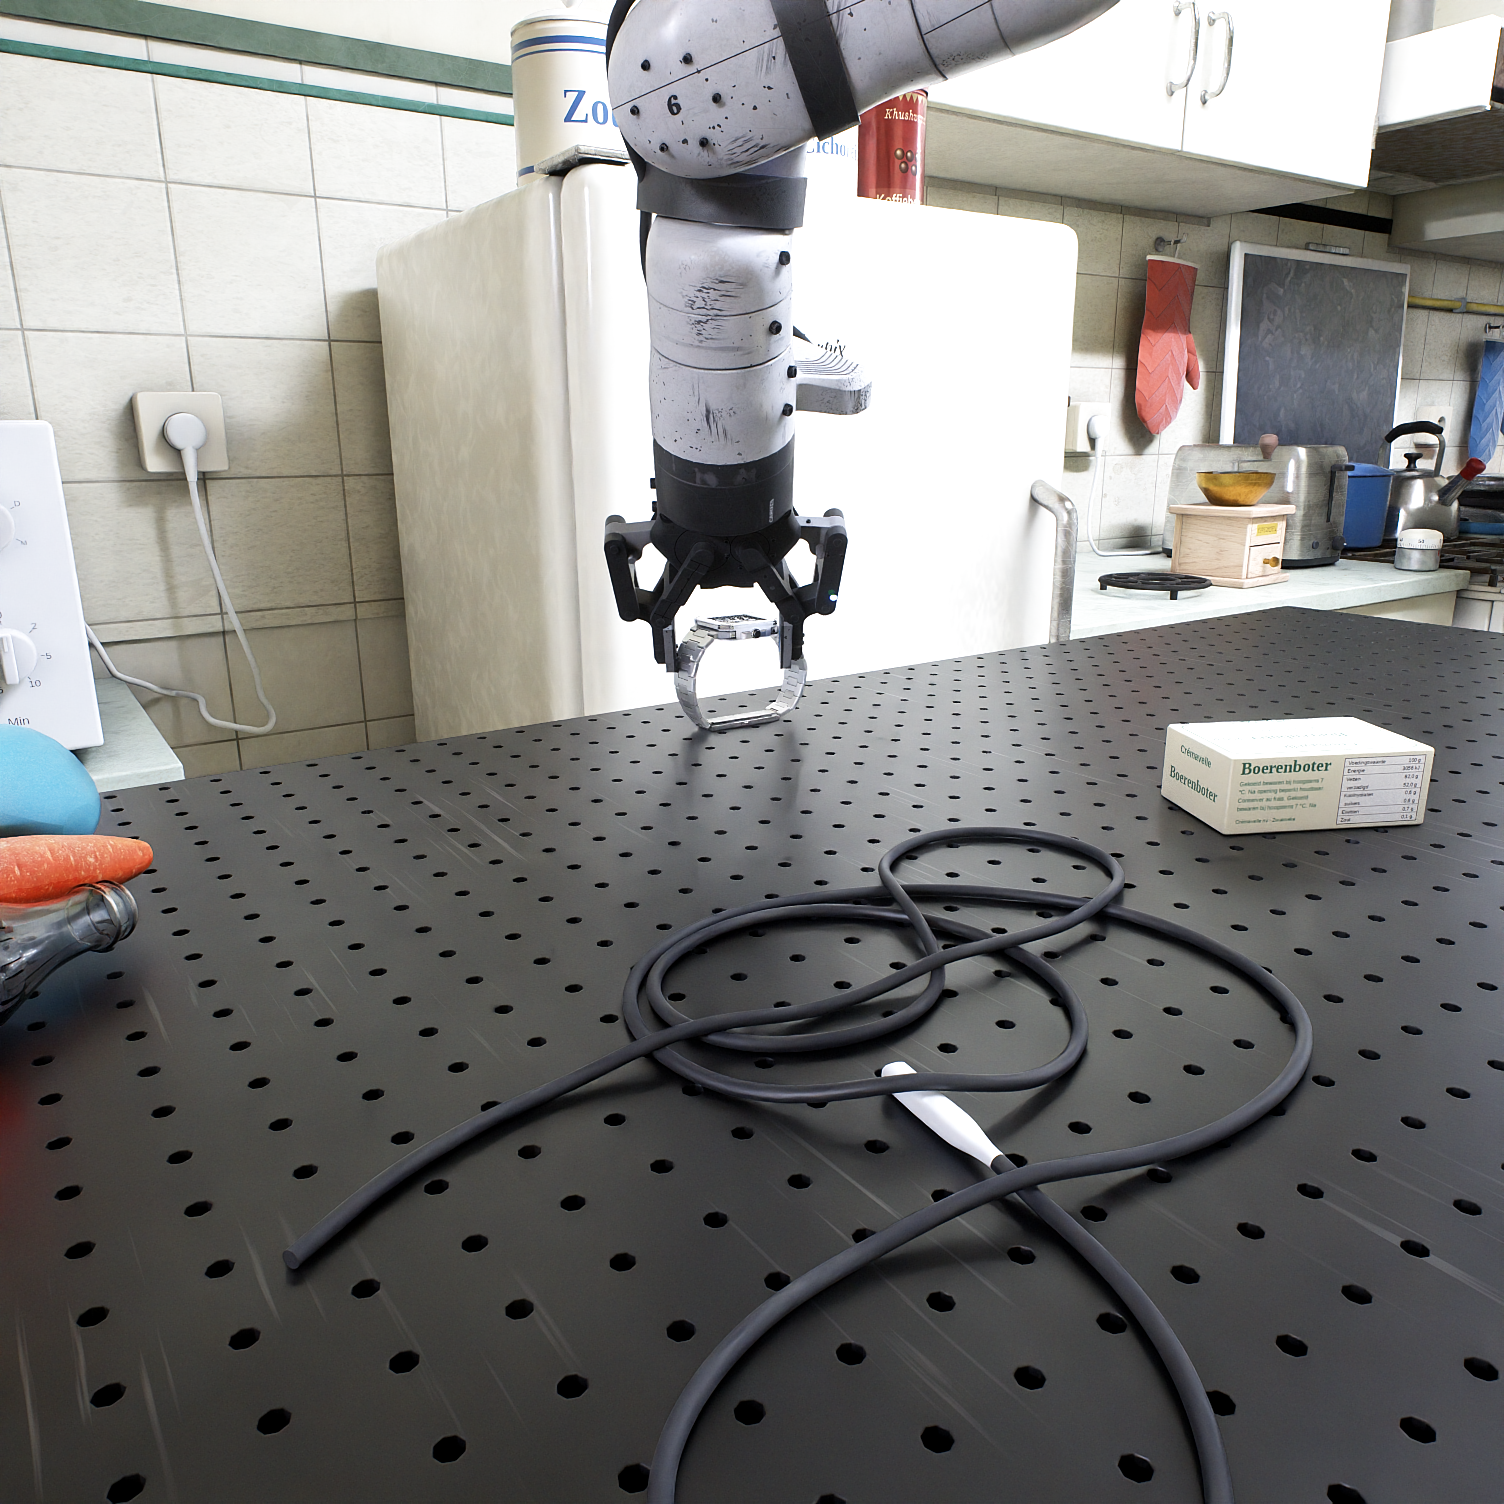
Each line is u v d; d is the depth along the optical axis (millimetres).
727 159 459
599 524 930
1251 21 1617
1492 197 2251
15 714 898
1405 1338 240
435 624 1289
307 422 1321
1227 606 1476
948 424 1103
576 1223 276
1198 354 2159
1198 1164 297
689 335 531
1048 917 452
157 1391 229
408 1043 357
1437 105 1762
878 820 558
